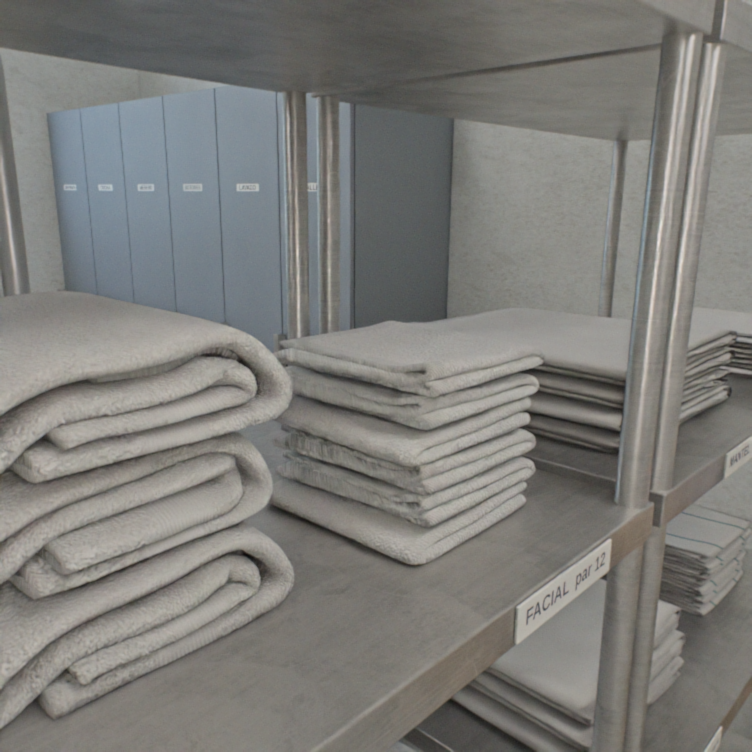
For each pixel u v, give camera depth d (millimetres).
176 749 303
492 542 486
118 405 316
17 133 2986
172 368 344
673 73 470
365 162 1939
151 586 342
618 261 1911
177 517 347
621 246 1899
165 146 2475
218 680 345
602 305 1333
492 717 816
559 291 2043
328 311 806
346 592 422
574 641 847
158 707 327
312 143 1984
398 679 347
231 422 360
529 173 2044
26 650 305
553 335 823
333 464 526
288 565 408
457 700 847
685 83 470
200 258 2450
